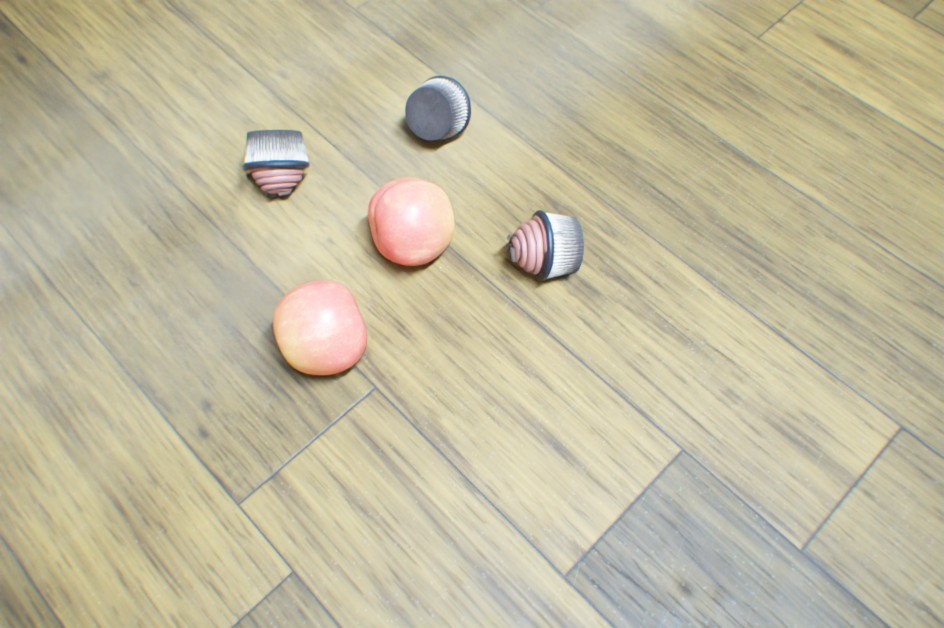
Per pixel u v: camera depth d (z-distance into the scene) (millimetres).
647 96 874
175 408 696
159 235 784
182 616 613
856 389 705
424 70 893
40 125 853
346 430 686
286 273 763
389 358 719
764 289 755
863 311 743
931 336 731
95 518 649
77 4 944
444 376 711
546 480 665
